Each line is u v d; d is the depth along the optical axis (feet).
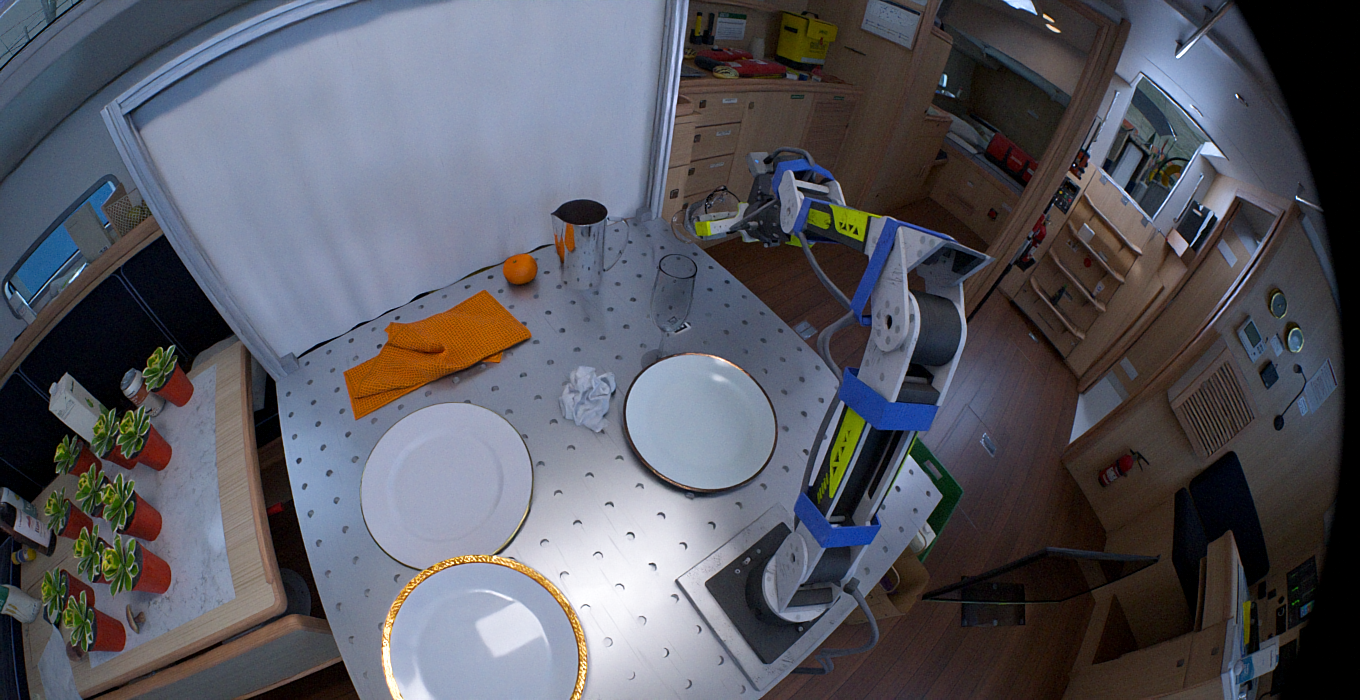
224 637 1.355
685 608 1.650
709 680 1.469
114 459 1.560
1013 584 2.656
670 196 3.961
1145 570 2.108
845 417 1.071
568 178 2.612
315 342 2.405
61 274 1.957
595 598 1.674
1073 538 3.692
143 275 2.405
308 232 1.867
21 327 1.652
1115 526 3.410
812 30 4.573
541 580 1.634
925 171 7.683
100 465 1.682
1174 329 3.319
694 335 2.501
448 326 2.419
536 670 1.464
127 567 1.129
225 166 1.311
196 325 3.172
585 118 2.315
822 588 1.319
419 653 1.463
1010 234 4.276
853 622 3.378
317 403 2.169
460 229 2.465
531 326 2.510
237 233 1.583
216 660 1.313
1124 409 3.133
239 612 1.415
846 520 1.255
